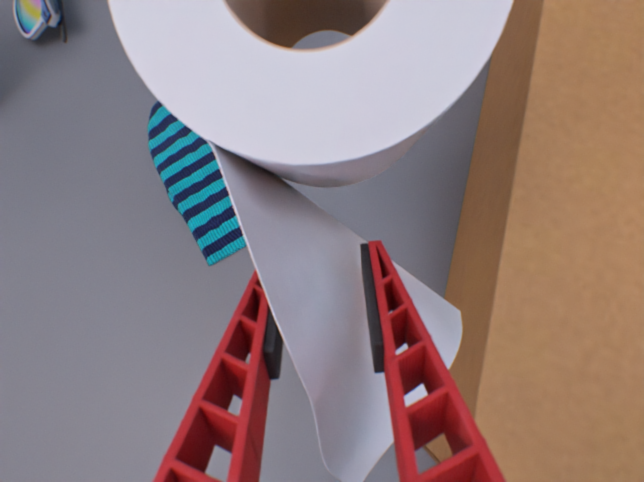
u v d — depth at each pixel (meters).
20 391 0.315
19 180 0.365
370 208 0.335
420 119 0.072
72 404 0.310
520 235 0.189
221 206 0.337
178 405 0.304
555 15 0.220
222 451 0.294
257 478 0.067
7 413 0.311
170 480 0.059
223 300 0.323
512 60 0.268
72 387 0.313
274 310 0.079
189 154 0.353
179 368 0.311
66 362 0.319
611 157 0.196
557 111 0.205
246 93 0.073
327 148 0.073
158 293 0.328
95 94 0.384
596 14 0.218
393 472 0.282
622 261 0.183
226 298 0.323
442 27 0.071
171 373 0.311
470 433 0.060
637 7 0.218
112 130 0.372
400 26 0.071
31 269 0.342
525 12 0.263
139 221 0.346
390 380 0.069
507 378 0.173
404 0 0.071
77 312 0.329
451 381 0.067
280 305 0.081
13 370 0.320
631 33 0.214
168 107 0.074
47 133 0.377
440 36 0.071
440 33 0.071
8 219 0.356
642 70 0.207
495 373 0.174
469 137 0.346
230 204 0.337
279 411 0.298
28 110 0.385
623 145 0.197
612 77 0.208
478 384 0.175
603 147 0.198
